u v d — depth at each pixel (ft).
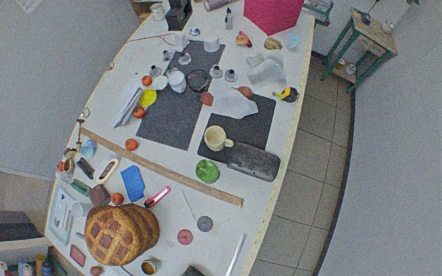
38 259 3.074
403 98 2.945
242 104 2.548
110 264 1.339
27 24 1.755
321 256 4.398
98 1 3.643
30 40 2.105
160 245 2.190
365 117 4.671
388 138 3.359
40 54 2.645
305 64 2.964
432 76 1.905
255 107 2.646
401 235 2.033
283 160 2.505
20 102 2.506
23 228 3.550
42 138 3.643
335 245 4.034
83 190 2.230
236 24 3.239
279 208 4.924
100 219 1.433
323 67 6.253
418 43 2.241
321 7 4.214
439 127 1.726
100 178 2.285
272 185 2.418
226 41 3.096
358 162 4.487
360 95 5.230
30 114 2.977
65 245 1.984
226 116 2.669
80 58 4.193
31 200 4.725
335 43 5.053
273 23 2.830
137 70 2.946
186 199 2.369
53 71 3.352
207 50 2.988
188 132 2.602
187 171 2.470
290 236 4.696
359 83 5.173
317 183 5.095
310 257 4.492
